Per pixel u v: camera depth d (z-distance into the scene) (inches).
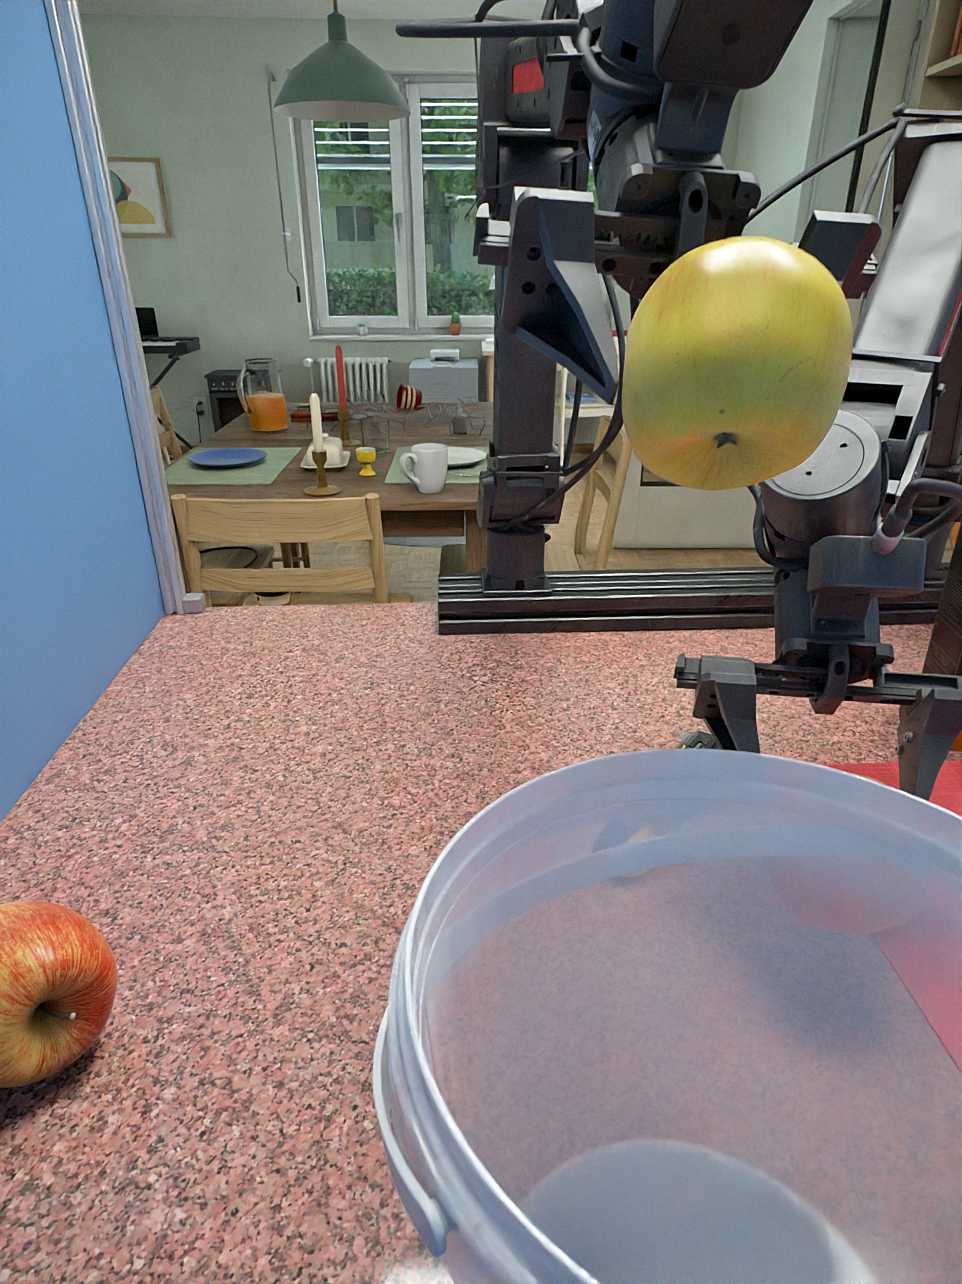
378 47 188.51
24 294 24.55
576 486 194.51
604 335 12.06
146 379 31.98
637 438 10.99
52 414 25.98
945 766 24.70
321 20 186.33
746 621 33.89
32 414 24.75
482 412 114.18
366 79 86.28
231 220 202.50
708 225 13.40
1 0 24.08
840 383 10.39
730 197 13.51
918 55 119.65
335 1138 14.46
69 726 26.54
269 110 193.18
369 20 186.45
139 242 204.27
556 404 191.26
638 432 10.87
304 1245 12.96
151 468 32.88
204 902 19.69
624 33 13.92
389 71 191.83
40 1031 14.92
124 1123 14.77
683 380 10.04
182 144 195.77
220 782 24.17
